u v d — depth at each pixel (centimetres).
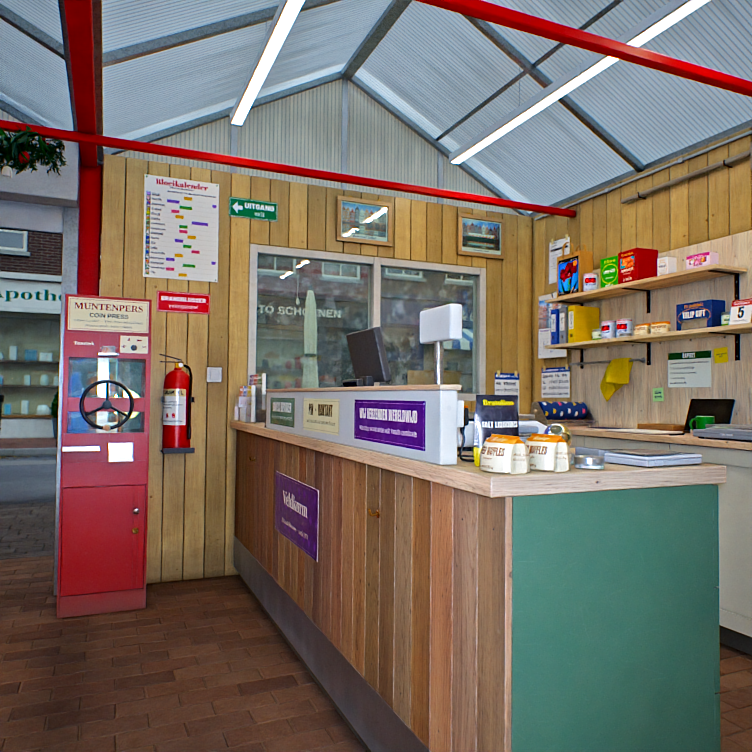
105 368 311.0
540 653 124.4
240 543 354.5
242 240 380.6
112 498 309.6
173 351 363.3
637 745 133.6
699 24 280.2
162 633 281.7
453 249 438.4
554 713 125.4
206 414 371.0
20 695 222.6
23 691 225.6
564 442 131.6
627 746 132.5
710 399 315.1
